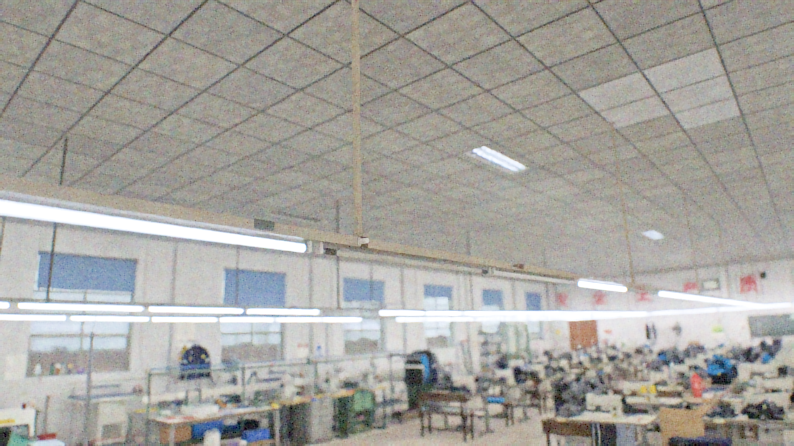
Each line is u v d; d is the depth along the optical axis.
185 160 5.960
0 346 8.146
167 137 5.253
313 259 13.731
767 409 5.176
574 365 14.129
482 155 6.177
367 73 4.126
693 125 5.418
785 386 6.434
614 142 5.234
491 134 5.524
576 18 3.455
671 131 5.578
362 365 14.619
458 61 3.988
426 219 9.617
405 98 4.599
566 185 7.629
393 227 10.240
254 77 4.111
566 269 19.053
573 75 4.262
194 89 4.260
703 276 20.536
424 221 9.786
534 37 3.679
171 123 4.914
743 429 6.681
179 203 7.845
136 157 5.787
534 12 3.379
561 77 4.292
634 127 5.438
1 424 5.474
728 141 5.935
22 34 3.331
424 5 3.274
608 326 22.833
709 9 3.359
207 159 5.960
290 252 12.850
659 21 3.499
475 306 19.624
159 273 10.527
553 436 7.822
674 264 18.933
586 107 4.903
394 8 3.295
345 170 6.569
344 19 3.392
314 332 13.324
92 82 4.043
